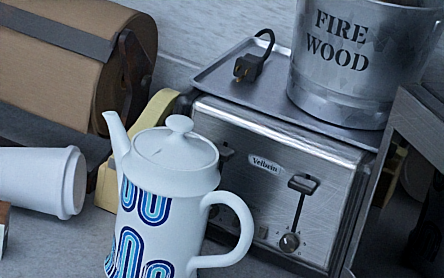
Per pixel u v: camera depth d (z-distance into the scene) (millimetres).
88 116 1163
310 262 1073
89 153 1276
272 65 1207
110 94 1195
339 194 1023
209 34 1366
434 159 865
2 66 1192
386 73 1029
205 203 928
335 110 1061
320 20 1025
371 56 1015
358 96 1044
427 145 875
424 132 880
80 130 1174
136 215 932
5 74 1194
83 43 1143
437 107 880
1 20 1176
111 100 1204
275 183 1055
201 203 930
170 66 1389
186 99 1070
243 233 906
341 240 1042
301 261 1081
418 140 889
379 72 1027
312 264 1074
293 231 1067
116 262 975
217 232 1118
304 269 1080
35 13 1181
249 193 1076
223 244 1135
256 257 1106
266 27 1323
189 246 954
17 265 1018
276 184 1055
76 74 1153
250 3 1320
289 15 1302
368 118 1063
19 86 1191
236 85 1124
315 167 1025
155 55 1293
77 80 1154
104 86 1168
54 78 1166
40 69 1171
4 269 1007
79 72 1151
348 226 1030
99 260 1056
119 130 980
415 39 1013
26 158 1084
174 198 910
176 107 1078
